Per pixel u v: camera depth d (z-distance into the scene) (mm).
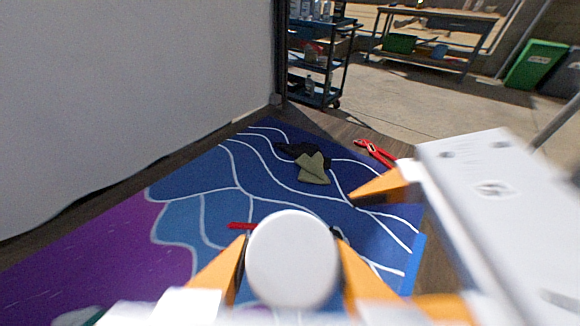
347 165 623
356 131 763
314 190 546
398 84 3156
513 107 2681
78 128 440
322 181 555
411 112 2501
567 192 116
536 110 2636
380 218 488
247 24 670
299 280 127
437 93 2945
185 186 544
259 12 680
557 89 2908
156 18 472
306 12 2072
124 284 371
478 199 128
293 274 128
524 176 129
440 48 3330
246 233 450
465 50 3615
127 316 74
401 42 3542
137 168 574
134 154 553
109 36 426
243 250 134
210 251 419
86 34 395
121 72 465
